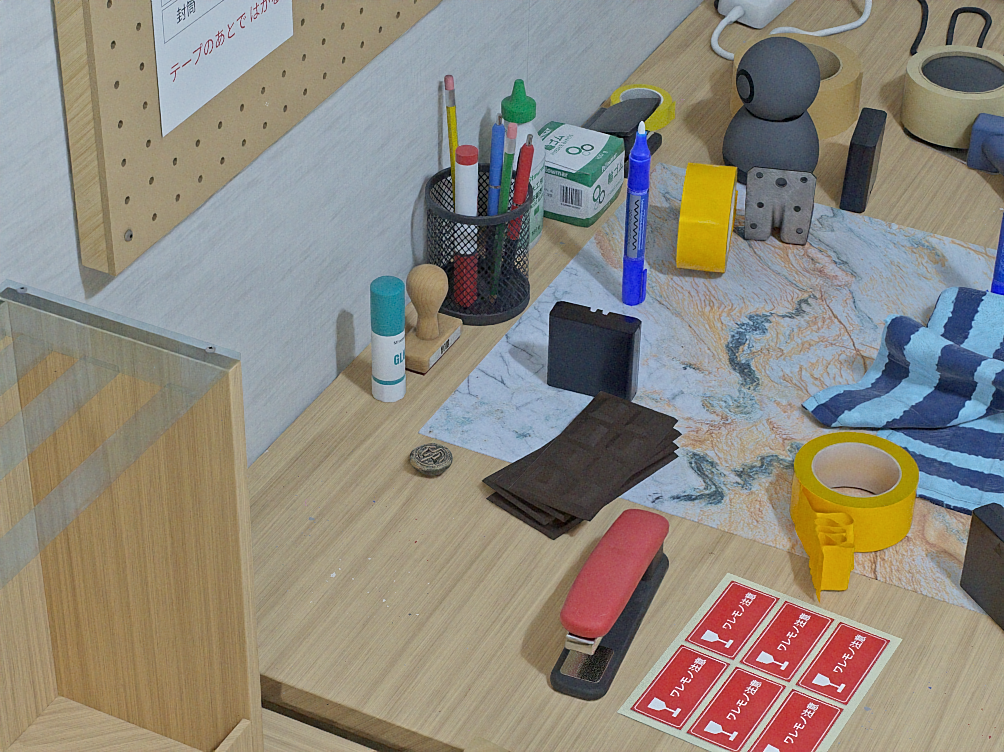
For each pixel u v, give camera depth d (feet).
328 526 5.144
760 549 5.103
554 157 6.156
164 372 4.005
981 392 5.419
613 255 6.073
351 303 5.600
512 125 5.474
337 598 4.946
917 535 5.147
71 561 4.404
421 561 5.051
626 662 4.797
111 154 4.270
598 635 4.629
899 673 4.784
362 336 5.710
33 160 4.203
